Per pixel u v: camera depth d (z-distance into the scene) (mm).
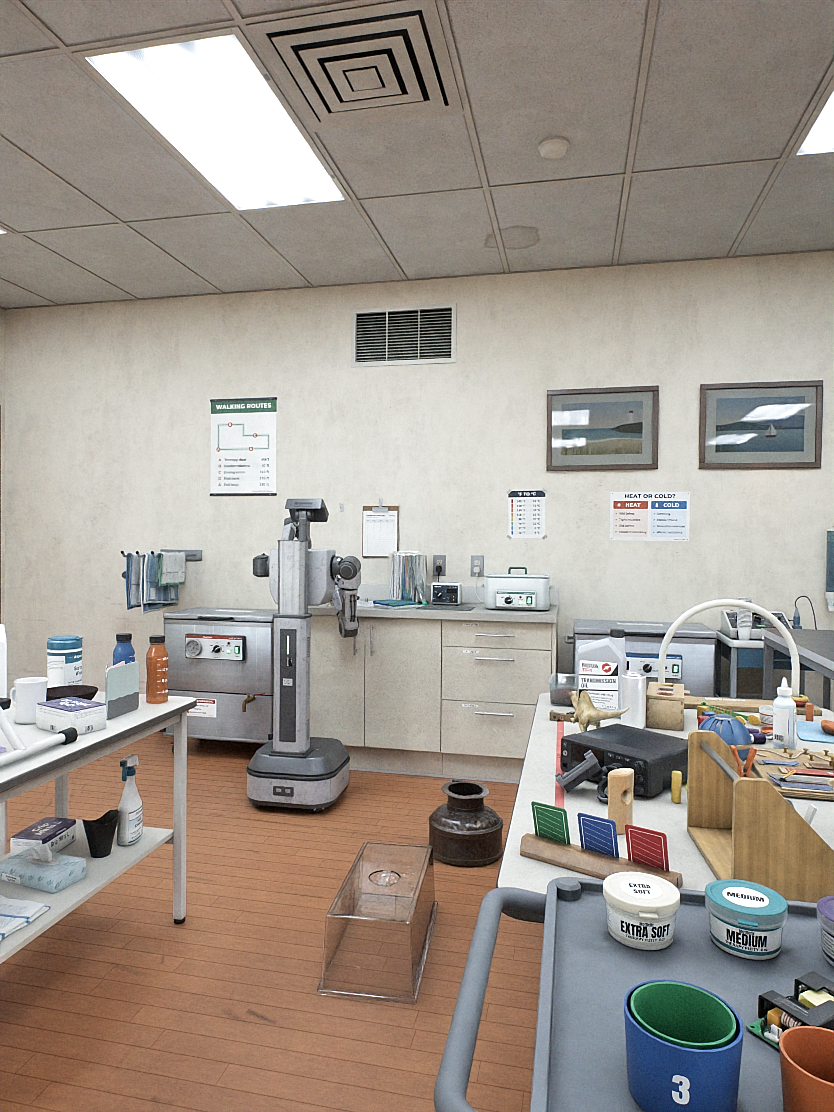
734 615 3851
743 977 709
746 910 741
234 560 4768
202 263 4242
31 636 5118
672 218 3596
